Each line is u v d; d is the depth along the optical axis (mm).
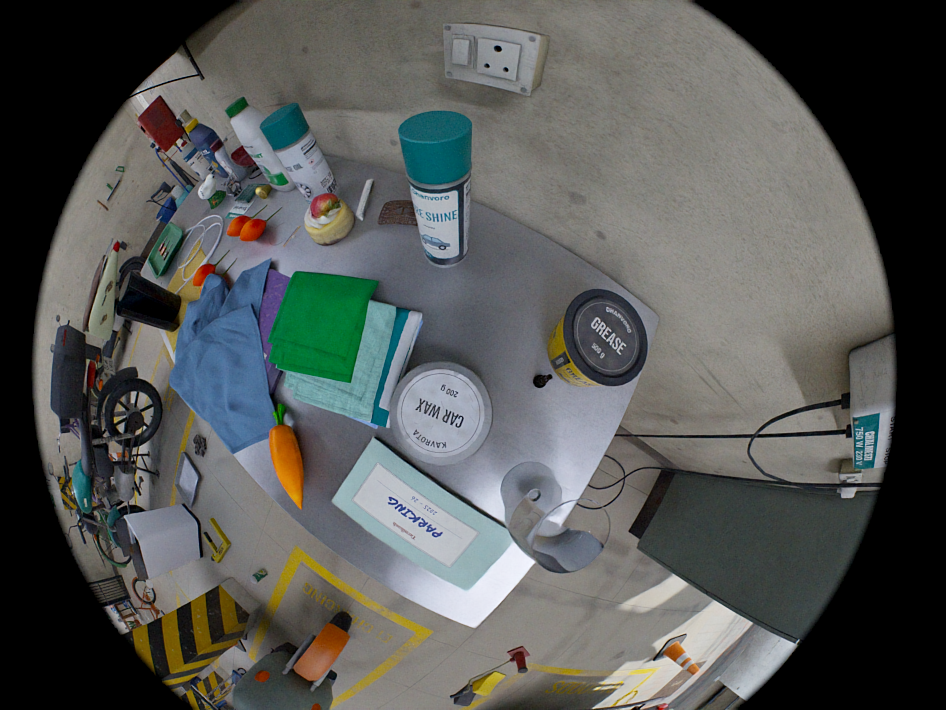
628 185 214
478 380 285
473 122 241
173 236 386
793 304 136
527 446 314
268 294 338
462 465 310
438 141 155
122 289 181
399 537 286
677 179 164
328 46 136
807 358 148
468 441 275
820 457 171
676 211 198
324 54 151
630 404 752
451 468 310
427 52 149
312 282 335
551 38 94
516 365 330
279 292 338
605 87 122
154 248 366
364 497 294
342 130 332
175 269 368
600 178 230
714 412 447
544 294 346
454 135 156
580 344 257
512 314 341
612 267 349
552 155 238
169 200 1236
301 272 342
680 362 416
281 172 331
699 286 256
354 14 82
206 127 233
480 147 279
